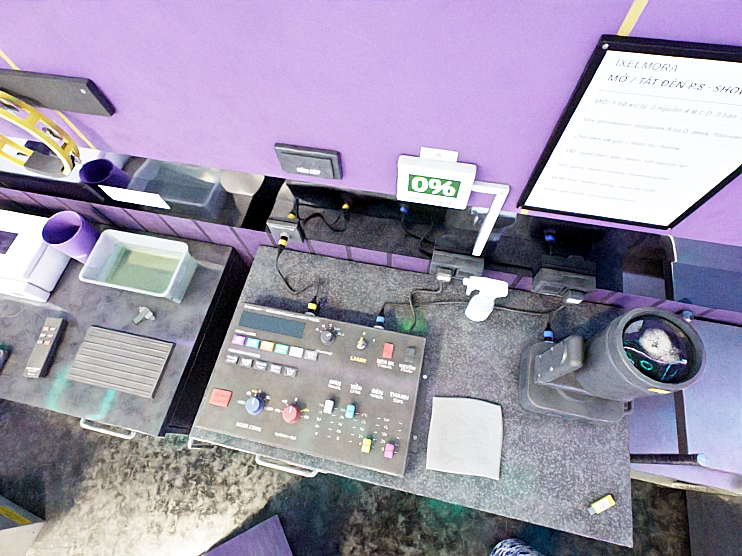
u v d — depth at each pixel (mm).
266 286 1080
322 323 977
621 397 677
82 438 1809
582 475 859
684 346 593
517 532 1579
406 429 868
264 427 885
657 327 605
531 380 866
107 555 1618
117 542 1635
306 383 919
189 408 1110
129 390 1026
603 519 825
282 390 916
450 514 1615
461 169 652
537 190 670
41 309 1142
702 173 564
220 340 1220
